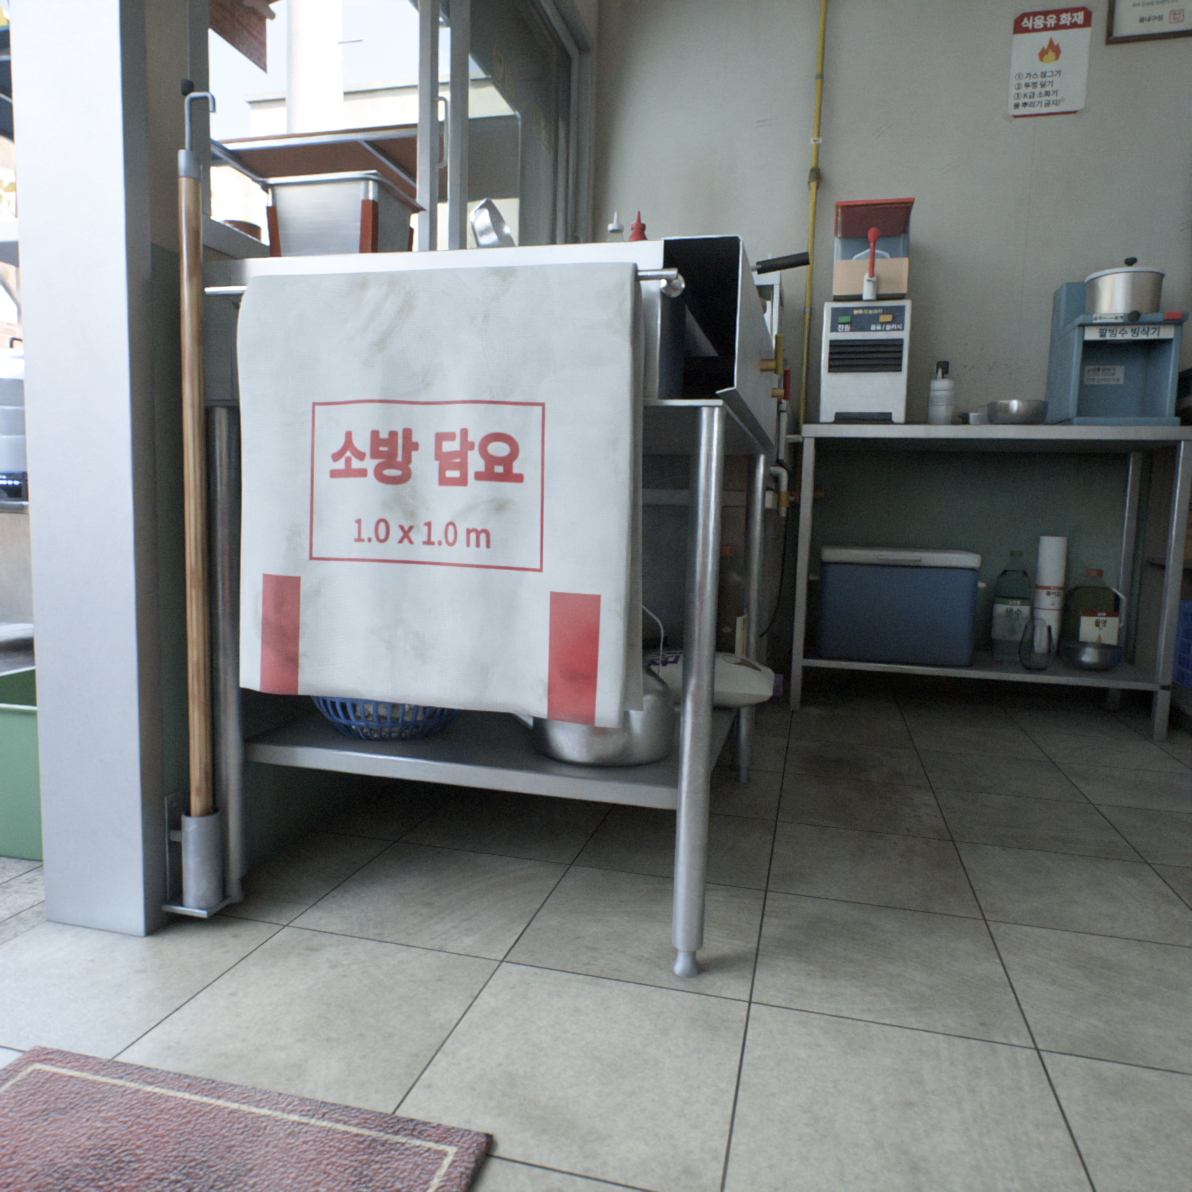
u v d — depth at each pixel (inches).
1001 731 89.13
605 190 113.55
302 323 38.21
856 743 82.76
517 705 37.50
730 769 73.07
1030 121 100.74
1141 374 94.25
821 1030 36.50
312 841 55.13
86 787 42.52
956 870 53.53
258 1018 36.19
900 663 93.94
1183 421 98.93
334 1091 31.85
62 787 42.89
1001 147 101.73
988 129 101.89
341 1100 31.38
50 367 40.74
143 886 42.28
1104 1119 31.56
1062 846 58.01
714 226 110.58
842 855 55.37
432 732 48.28
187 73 42.34
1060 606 99.55
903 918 46.92
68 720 42.41
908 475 107.62
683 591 71.82
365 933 43.58
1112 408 95.24
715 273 42.20
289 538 39.14
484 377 36.09
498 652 37.33
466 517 36.92
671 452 67.77
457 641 37.59
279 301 38.64
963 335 104.61
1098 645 95.76
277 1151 28.47
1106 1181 28.58
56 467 41.19
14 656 114.09
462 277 36.85
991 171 102.22
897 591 93.58
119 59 38.32
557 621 36.23
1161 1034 36.92
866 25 104.07
